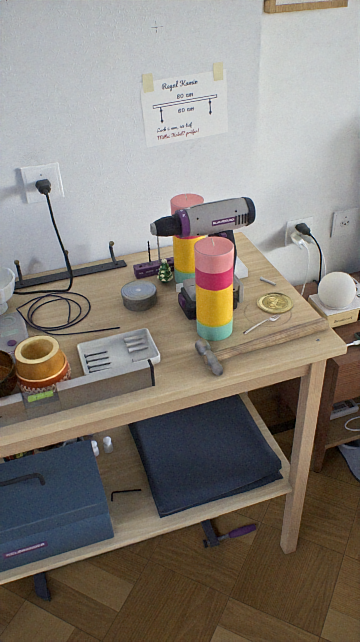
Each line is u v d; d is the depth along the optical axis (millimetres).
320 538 1589
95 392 976
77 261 1411
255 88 1299
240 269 1290
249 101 1313
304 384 1168
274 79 1368
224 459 1420
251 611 1430
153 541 1608
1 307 1226
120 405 980
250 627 1397
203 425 1524
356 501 1683
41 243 1351
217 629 1397
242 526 1634
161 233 1051
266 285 1270
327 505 1677
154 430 1504
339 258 1782
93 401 986
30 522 1163
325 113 1467
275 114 1423
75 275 1335
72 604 1466
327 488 1727
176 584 1499
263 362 1055
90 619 1431
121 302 1241
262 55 1324
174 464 1417
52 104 1175
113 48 1149
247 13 1194
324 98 1441
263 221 1604
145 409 1042
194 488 1341
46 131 1203
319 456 1721
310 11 1298
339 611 1417
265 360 1059
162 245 1465
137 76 1198
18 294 1288
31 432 947
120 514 1340
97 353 1087
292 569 1518
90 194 1319
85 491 1221
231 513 1672
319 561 1532
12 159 1214
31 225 1316
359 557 1535
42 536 1201
